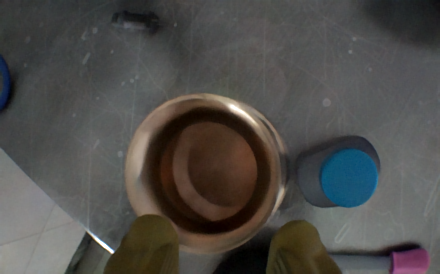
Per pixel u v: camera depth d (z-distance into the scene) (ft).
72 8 1.067
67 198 1.063
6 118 1.127
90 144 1.043
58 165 1.071
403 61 0.847
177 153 0.945
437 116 0.826
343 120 0.886
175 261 0.443
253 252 0.909
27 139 1.102
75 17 1.063
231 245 0.623
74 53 1.060
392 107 0.856
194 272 0.971
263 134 0.614
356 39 0.876
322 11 0.896
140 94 1.007
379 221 0.861
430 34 0.826
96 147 1.038
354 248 0.875
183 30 0.980
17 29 1.124
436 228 0.822
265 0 0.930
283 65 0.920
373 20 0.864
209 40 0.964
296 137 0.913
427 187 0.832
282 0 0.919
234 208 0.922
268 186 0.624
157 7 0.998
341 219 0.885
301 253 0.409
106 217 1.031
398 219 0.849
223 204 0.930
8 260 2.579
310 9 0.903
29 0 1.114
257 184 0.669
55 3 1.085
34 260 3.054
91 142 1.042
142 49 1.007
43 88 1.087
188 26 0.977
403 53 0.847
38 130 1.091
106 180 1.031
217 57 0.959
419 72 0.837
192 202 0.936
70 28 1.066
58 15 1.080
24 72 1.109
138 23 0.965
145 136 0.672
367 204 0.870
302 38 0.908
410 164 0.844
